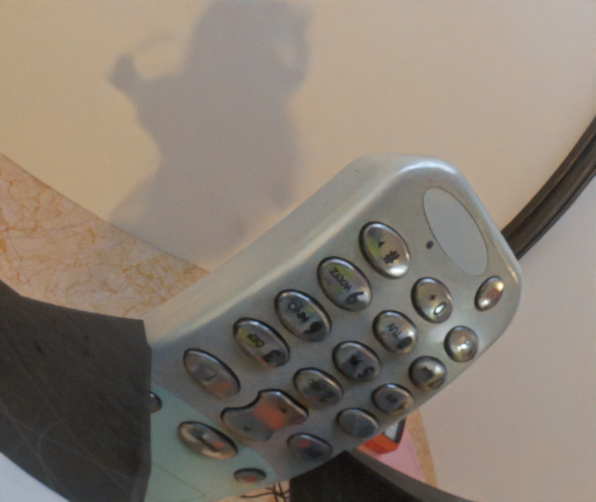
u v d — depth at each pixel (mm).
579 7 224
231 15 243
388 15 240
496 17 236
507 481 95
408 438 224
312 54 253
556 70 251
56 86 266
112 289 260
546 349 194
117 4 240
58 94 269
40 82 265
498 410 186
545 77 255
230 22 245
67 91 268
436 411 251
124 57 256
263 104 269
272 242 53
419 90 263
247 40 250
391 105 268
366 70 257
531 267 285
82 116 277
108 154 291
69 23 245
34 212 272
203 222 319
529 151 288
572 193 267
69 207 307
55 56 256
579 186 269
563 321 198
